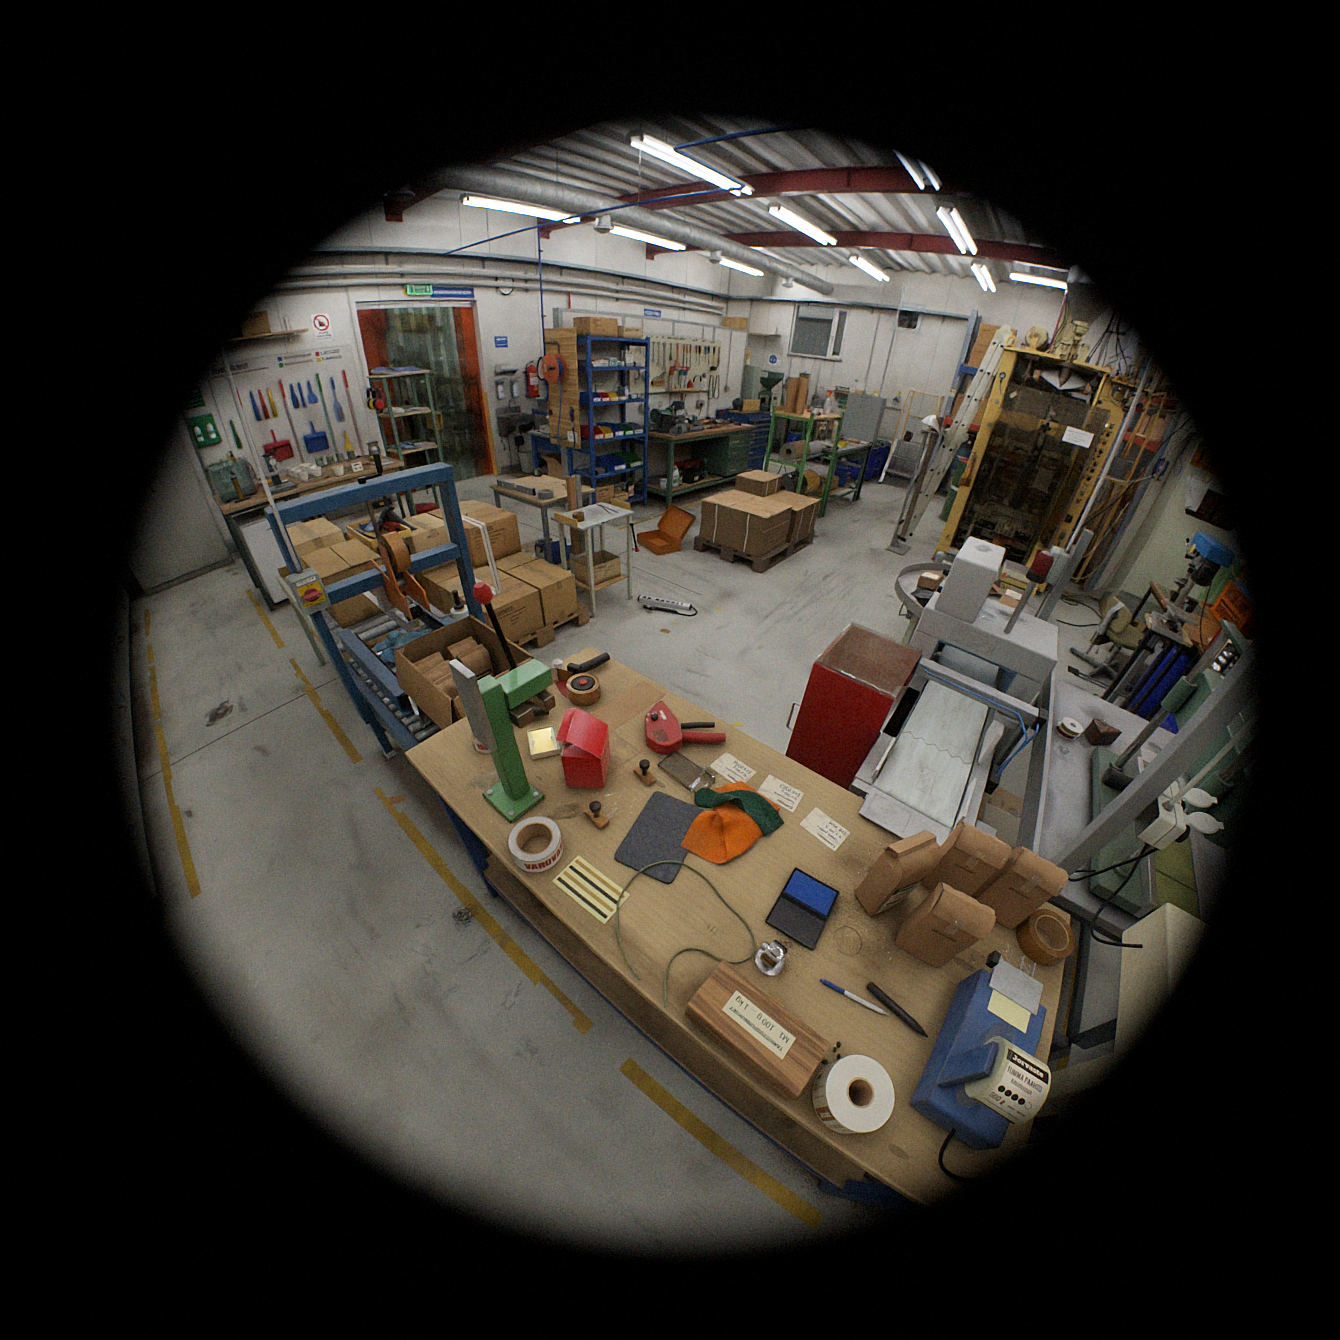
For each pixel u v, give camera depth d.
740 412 6.223
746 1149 1.108
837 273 6.914
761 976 0.787
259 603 3.314
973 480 4.270
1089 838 0.776
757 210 4.464
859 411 5.813
